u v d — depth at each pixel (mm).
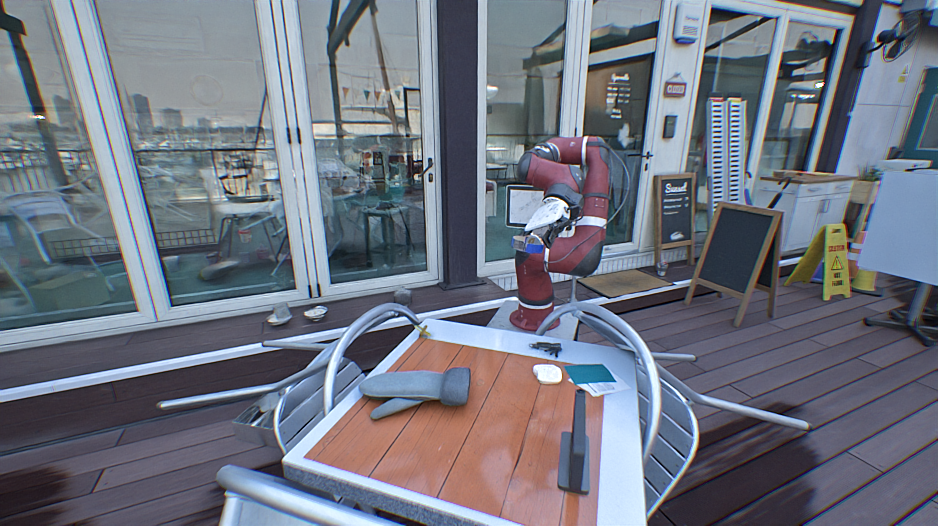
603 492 751
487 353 1214
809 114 4538
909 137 5060
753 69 4955
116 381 1916
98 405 1914
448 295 2808
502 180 8796
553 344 1238
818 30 4257
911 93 4900
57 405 1848
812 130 4508
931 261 2664
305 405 1285
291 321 2428
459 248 2891
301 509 496
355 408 974
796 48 4197
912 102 4967
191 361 2020
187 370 2029
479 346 1258
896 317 3018
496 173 8698
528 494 744
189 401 1270
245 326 2367
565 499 734
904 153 5119
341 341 1075
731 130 3745
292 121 2332
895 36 3910
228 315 2484
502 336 1319
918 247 2712
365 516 487
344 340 1080
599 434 890
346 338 1087
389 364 1162
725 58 5244
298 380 1153
